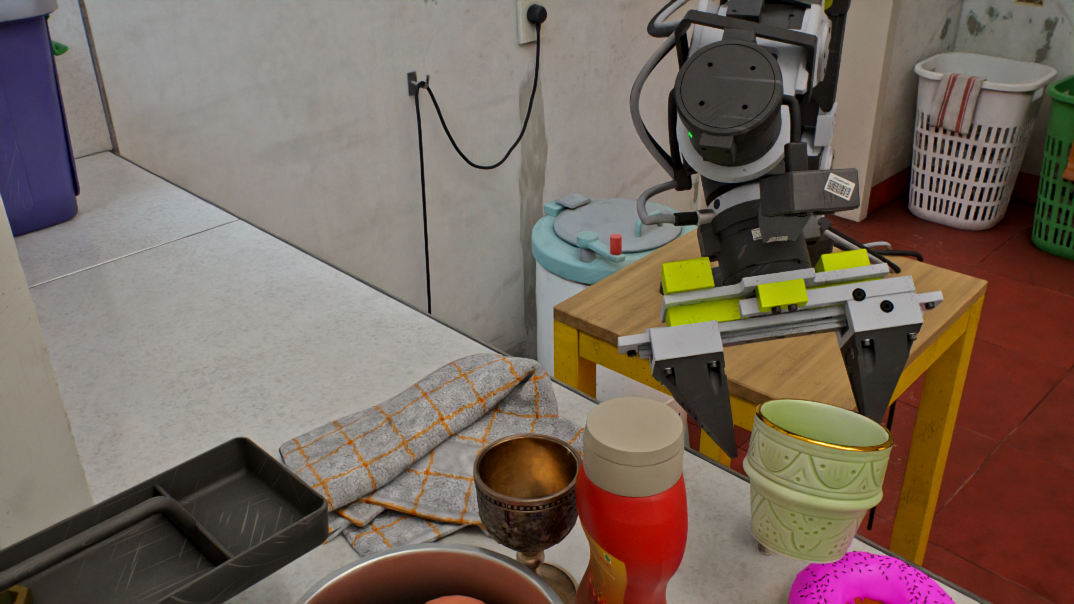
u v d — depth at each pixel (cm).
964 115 319.9
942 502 213.1
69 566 58.6
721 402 58.9
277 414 83.8
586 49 216.3
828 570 61.1
